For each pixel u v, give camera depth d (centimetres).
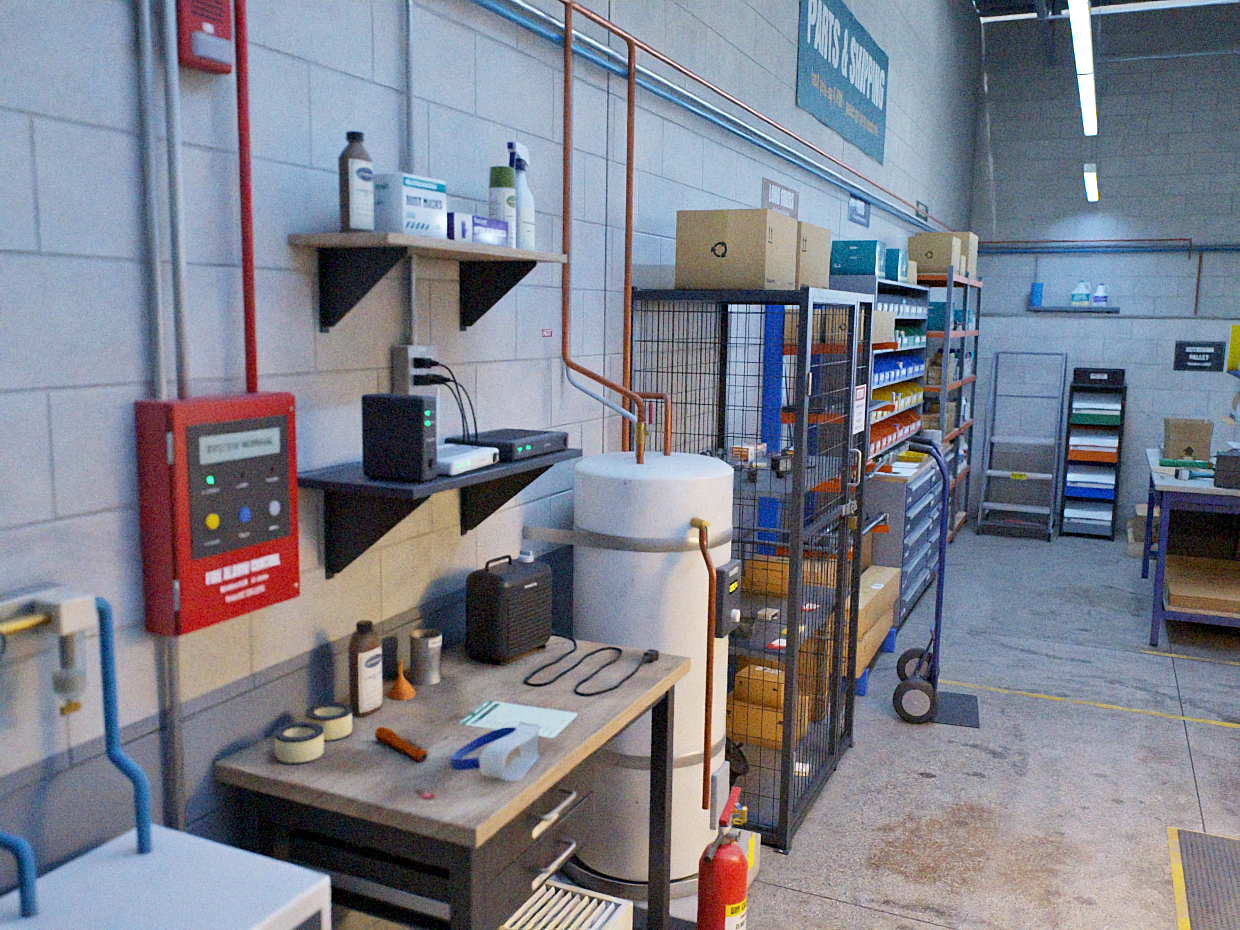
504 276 258.1
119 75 169.7
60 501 165.6
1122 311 1103.2
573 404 323.5
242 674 204.2
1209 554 686.4
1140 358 880.7
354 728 216.2
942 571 458.4
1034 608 655.2
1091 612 648.2
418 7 239.1
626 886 296.4
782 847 352.0
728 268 341.6
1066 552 816.3
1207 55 1044.6
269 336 204.2
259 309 201.3
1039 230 1127.0
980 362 933.9
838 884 331.8
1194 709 487.6
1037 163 1120.0
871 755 430.3
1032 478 866.7
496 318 279.3
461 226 228.2
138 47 172.5
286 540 200.4
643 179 358.7
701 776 301.5
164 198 179.4
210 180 188.2
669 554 287.3
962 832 366.8
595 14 302.5
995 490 941.5
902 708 464.5
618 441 355.7
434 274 252.3
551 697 235.5
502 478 265.2
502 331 282.5
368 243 199.6
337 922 236.5
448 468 215.2
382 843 188.8
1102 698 500.0
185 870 162.5
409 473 208.0
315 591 221.8
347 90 219.4
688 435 415.7
